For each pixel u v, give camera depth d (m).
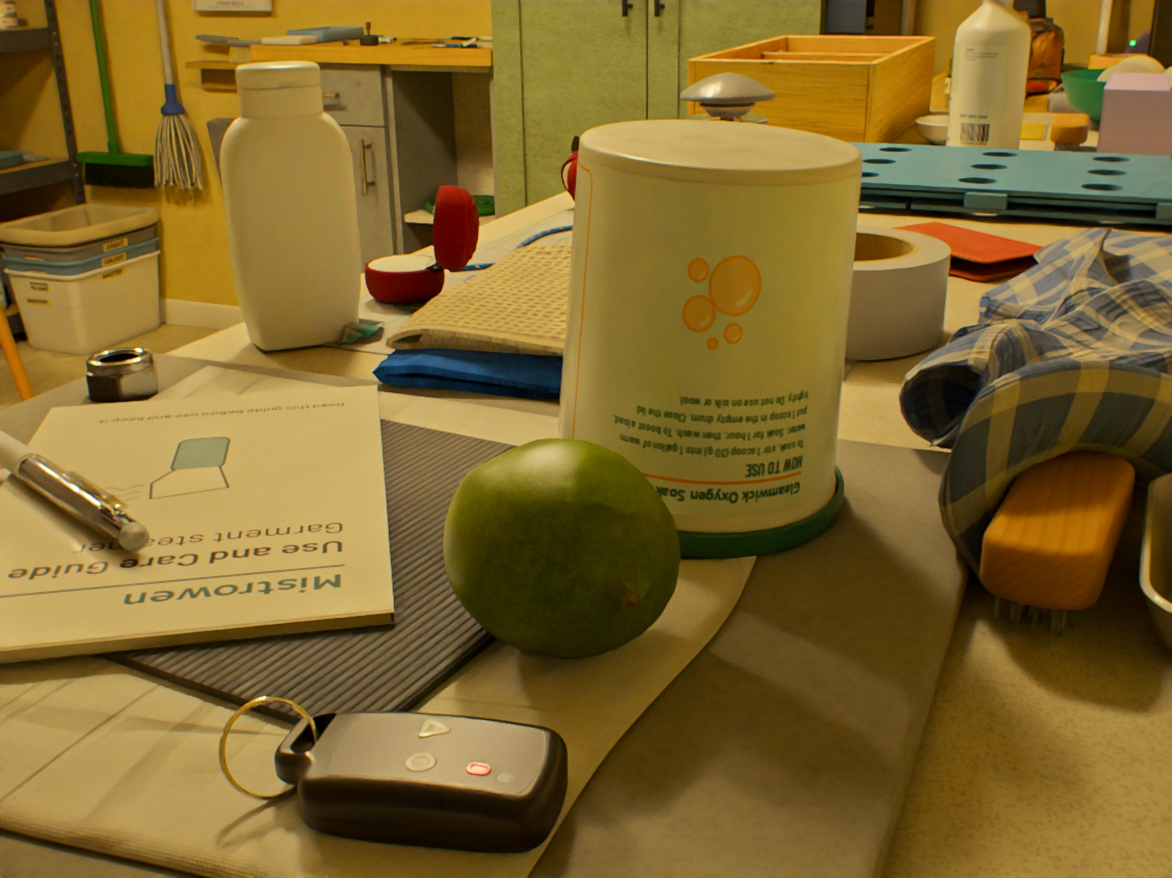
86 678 0.359
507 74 2.911
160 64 3.811
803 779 0.313
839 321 0.420
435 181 3.424
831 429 0.436
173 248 4.028
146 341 3.947
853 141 1.312
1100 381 0.435
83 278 3.734
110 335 3.882
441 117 3.410
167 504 0.453
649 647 0.370
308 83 0.662
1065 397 0.432
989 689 0.372
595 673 0.357
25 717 0.340
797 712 0.340
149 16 3.768
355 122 3.226
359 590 0.390
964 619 0.411
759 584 0.409
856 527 0.448
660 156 0.392
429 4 3.398
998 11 1.214
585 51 2.826
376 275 0.773
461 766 0.291
